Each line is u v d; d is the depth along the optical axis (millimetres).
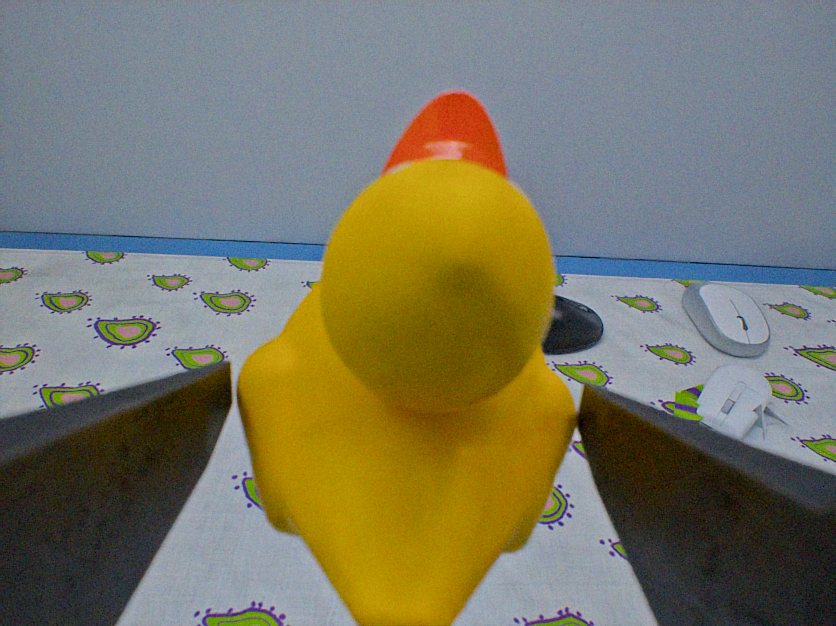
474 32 480
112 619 73
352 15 471
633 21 476
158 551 83
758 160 555
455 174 67
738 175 565
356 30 478
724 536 67
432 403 75
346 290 70
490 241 63
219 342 455
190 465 91
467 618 281
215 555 301
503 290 65
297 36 480
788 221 599
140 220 589
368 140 539
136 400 76
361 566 78
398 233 64
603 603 291
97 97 509
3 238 581
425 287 63
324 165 554
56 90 504
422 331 65
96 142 536
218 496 332
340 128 531
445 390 72
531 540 321
